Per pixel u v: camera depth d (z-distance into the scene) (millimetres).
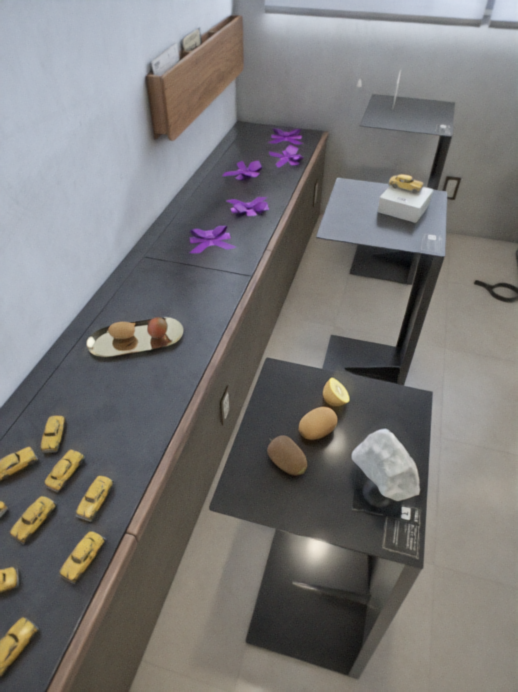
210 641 1314
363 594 1327
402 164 2502
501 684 1245
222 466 1682
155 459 1171
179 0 1758
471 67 2141
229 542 1499
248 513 822
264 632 1321
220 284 1633
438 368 1991
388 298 2296
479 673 1261
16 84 1120
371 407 975
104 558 1010
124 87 1536
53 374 1359
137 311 1540
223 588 1407
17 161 1170
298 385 1015
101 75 1413
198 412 1302
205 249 1773
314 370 1044
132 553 1048
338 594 1374
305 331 2143
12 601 953
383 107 2071
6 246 1191
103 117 1462
